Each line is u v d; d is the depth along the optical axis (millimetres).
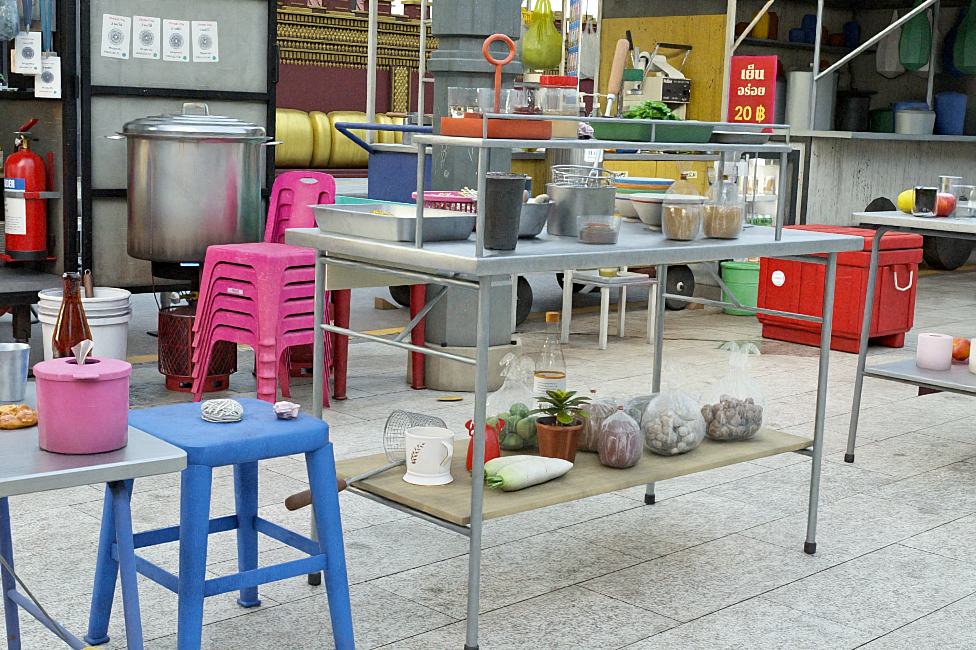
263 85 5361
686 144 2728
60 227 5052
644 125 2678
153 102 5085
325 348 4658
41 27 4858
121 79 4995
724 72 7342
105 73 4954
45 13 4809
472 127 2443
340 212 2736
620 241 2825
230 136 4672
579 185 3017
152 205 4684
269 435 2412
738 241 2932
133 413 2533
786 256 3278
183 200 4660
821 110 9475
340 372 4816
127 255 5106
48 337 4584
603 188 2885
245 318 4457
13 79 5192
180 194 4657
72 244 4970
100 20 4914
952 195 4042
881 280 6217
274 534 2697
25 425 2053
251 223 4823
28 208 4966
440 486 2751
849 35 11161
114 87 4957
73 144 4920
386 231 2645
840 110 10024
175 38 5103
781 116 9882
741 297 7310
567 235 2902
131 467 1888
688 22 7508
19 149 4985
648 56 7450
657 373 3610
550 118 2471
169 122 4644
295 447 2448
